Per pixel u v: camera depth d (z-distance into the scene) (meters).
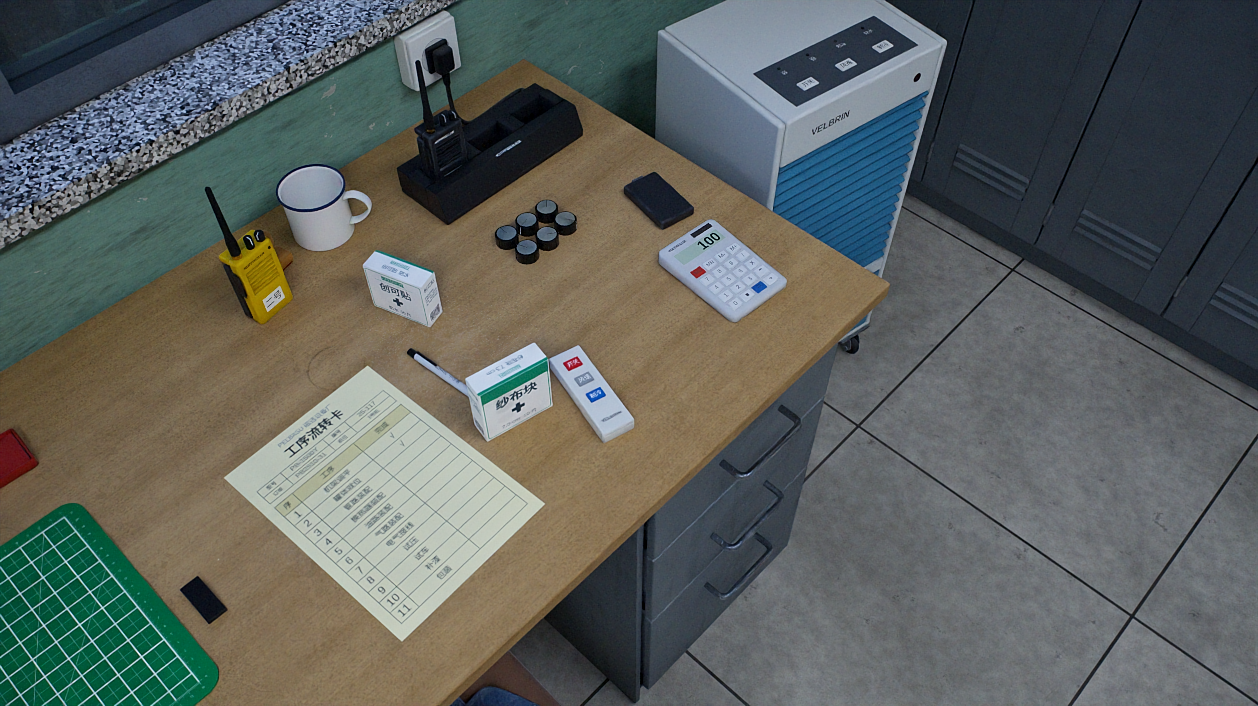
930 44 1.659
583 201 1.450
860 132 1.704
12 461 1.173
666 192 1.438
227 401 1.238
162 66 1.309
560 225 1.398
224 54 1.324
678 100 1.729
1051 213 2.241
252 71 1.303
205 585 1.085
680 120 1.754
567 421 1.221
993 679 1.800
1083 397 2.172
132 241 1.315
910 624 1.862
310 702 1.015
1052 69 2.041
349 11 1.383
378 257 1.280
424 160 1.396
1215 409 2.153
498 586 1.091
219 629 1.061
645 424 1.218
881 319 2.303
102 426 1.216
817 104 1.566
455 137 1.386
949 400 2.167
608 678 1.797
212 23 1.332
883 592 1.900
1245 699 1.778
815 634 1.850
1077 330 2.284
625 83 1.913
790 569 1.928
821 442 2.102
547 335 1.301
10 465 1.170
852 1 1.733
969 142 2.284
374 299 1.319
